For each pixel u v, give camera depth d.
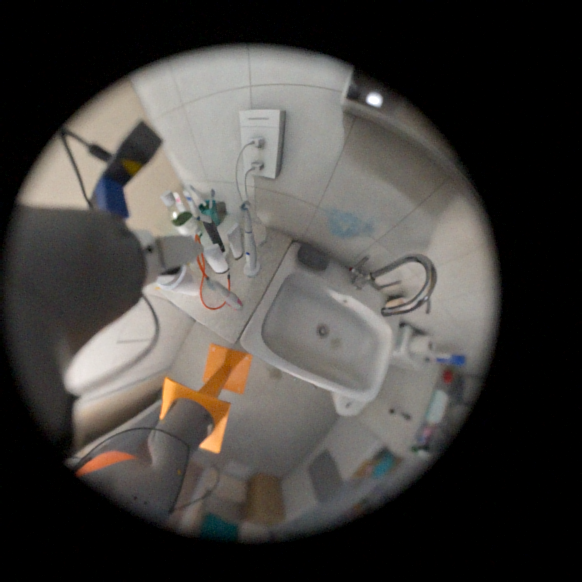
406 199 0.098
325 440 0.678
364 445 0.353
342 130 0.077
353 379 0.333
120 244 0.052
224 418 0.361
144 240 0.081
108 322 0.054
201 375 1.050
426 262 0.100
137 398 0.647
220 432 0.340
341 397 0.538
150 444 0.163
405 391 0.372
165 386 0.405
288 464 0.657
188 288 0.306
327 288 0.387
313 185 0.210
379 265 0.273
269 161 0.181
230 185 0.319
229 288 0.375
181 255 0.118
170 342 0.909
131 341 0.515
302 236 0.387
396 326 0.296
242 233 0.423
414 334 0.316
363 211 0.188
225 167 0.257
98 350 0.315
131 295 0.068
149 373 0.747
